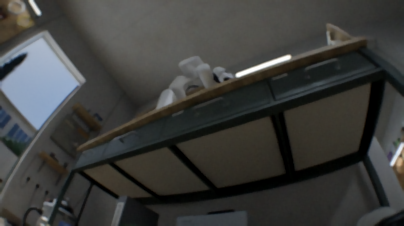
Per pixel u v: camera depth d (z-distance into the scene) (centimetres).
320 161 80.2
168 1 184.8
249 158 80.9
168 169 93.1
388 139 286.6
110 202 163.1
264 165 84.3
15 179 99.1
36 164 125.9
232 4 183.7
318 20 179.3
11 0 94.5
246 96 65.0
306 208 81.6
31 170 118.6
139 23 205.2
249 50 224.3
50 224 74.1
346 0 149.4
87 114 189.7
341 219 66.6
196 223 49.3
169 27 209.3
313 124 63.4
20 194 99.2
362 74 43.0
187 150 79.9
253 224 47.1
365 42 48.7
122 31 212.5
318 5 165.4
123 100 278.7
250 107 59.7
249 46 220.4
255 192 104.7
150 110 189.0
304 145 72.3
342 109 56.7
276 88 59.8
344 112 57.5
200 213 112.0
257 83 67.4
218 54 232.7
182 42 223.7
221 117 63.5
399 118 229.2
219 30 209.0
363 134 71.7
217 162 84.7
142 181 107.3
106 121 234.9
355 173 77.3
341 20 170.6
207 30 210.1
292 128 65.8
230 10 189.3
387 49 121.2
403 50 100.8
